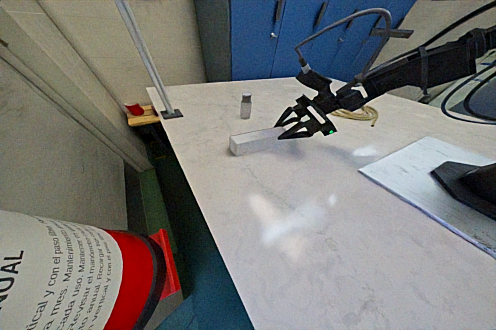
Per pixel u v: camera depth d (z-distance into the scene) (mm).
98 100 748
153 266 162
